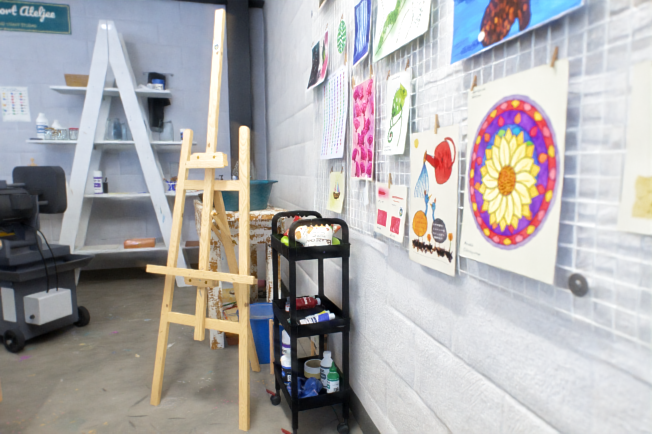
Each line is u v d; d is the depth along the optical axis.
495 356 0.876
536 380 0.766
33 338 2.698
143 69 3.991
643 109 0.532
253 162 4.354
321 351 1.969
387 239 1.399
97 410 1.886
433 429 1.145
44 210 2.651
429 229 1.067
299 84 2.648
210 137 1.849
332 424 1.775
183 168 1.925
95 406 1.918
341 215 1.884
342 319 1.637
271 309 2.527
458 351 1.012
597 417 0.645
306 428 1.749
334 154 1.799
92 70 3.502
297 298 1.811
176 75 4.073
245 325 1.757
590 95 0.635
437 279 1.097
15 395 2.014
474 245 0.872
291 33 2.838
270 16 3.727
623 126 0.561
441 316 1.080
